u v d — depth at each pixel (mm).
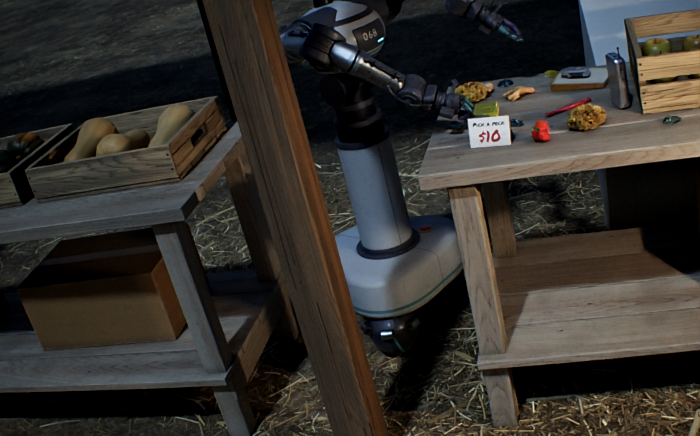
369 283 2389
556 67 4520
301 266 1837
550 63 4604
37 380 2398
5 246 4083
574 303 2120
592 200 3070
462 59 5044
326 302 1866
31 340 2632
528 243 2448
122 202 2111
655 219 2678
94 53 8328
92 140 2355
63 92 7014
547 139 1812
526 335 2051
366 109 2343
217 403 2493
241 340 2346
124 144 2238
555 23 5314
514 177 1773
